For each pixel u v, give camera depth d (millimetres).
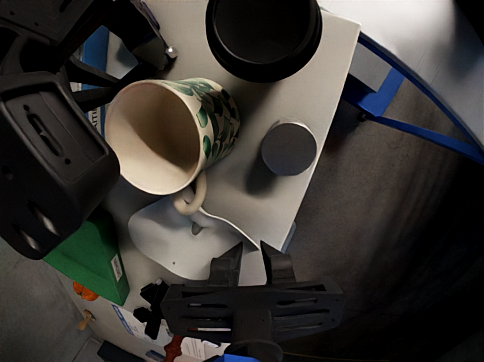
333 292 137
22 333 368
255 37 89
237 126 196
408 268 1350
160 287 338
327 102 189
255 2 81
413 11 171
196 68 194
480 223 1071
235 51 94
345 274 1463
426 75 202
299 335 147
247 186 243
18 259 388
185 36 181
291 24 84
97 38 168
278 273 169
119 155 145
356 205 1203
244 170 235
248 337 115
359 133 1022
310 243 1382
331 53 168
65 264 405
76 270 403
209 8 83
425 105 878
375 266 1387
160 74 202
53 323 520
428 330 1722
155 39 99
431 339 1820
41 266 479
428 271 1335
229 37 91
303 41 85
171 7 168
